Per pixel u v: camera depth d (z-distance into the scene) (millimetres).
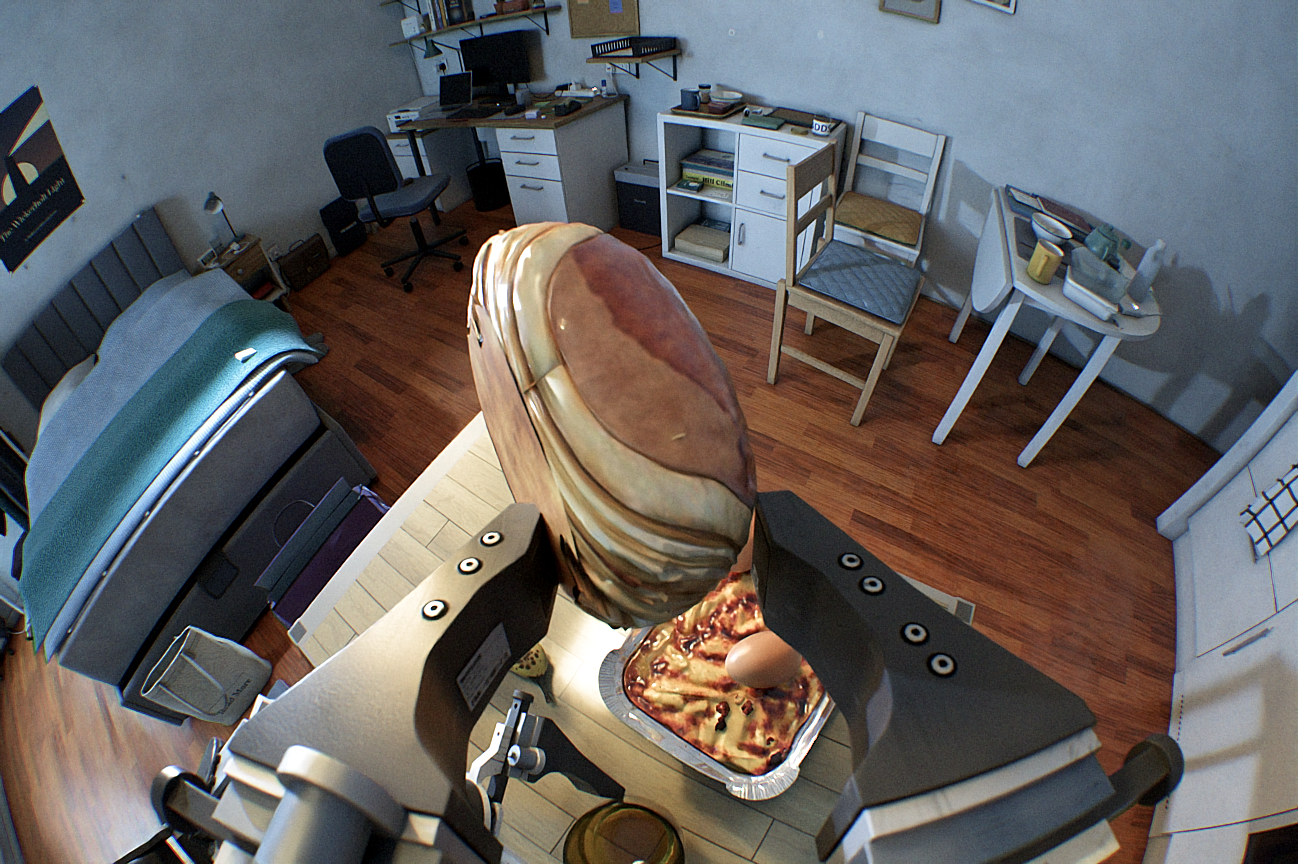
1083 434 1535
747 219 1959
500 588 92
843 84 1598
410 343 2058
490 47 2078
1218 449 1360
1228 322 1044
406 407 1799
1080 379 1121
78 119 808
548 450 85
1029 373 1663
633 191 2360
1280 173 493
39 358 1045
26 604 509
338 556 1116
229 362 1093
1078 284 866
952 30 1171
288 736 50
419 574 434
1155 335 1386
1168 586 1056
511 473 135
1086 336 1660
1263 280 797
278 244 2359
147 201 1435
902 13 1220
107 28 663
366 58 2216
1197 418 1397
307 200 2408
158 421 945
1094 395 1669
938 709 53
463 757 73
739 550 101
